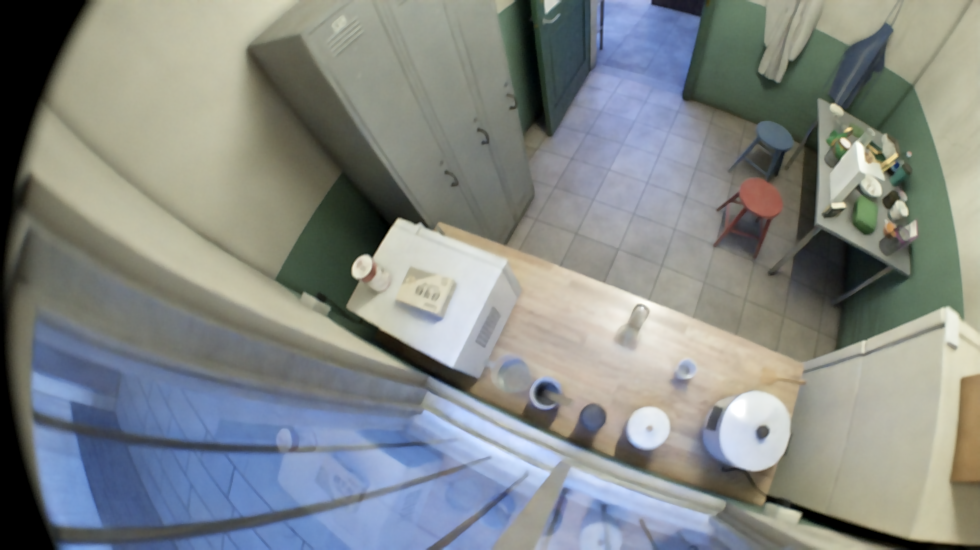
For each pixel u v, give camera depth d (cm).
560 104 250.4
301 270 115.8
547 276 131.1
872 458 72.4
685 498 91.7
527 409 115.7
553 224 234.3
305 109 80.0
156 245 23.0
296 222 105.4
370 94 79.9
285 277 108.2
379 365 76.0
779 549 53.8
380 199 132.2
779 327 211.2
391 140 97.7
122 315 14.6
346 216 131.1
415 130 106.3
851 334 192.4
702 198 242.0
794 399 115.7
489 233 197.3
